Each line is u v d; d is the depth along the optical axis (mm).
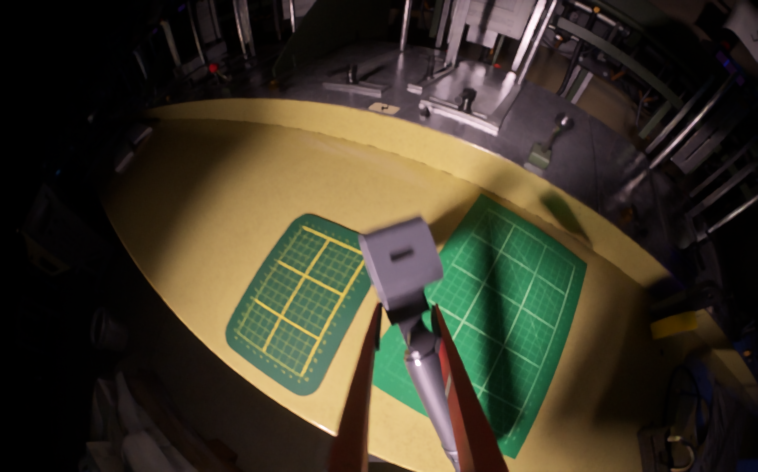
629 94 431
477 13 303
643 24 161
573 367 257
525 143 286
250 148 285
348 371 217
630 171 343
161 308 792
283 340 212
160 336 749
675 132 466
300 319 221
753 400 345
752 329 268
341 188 281
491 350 245
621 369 268
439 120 271
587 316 282
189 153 265
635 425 245
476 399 88
